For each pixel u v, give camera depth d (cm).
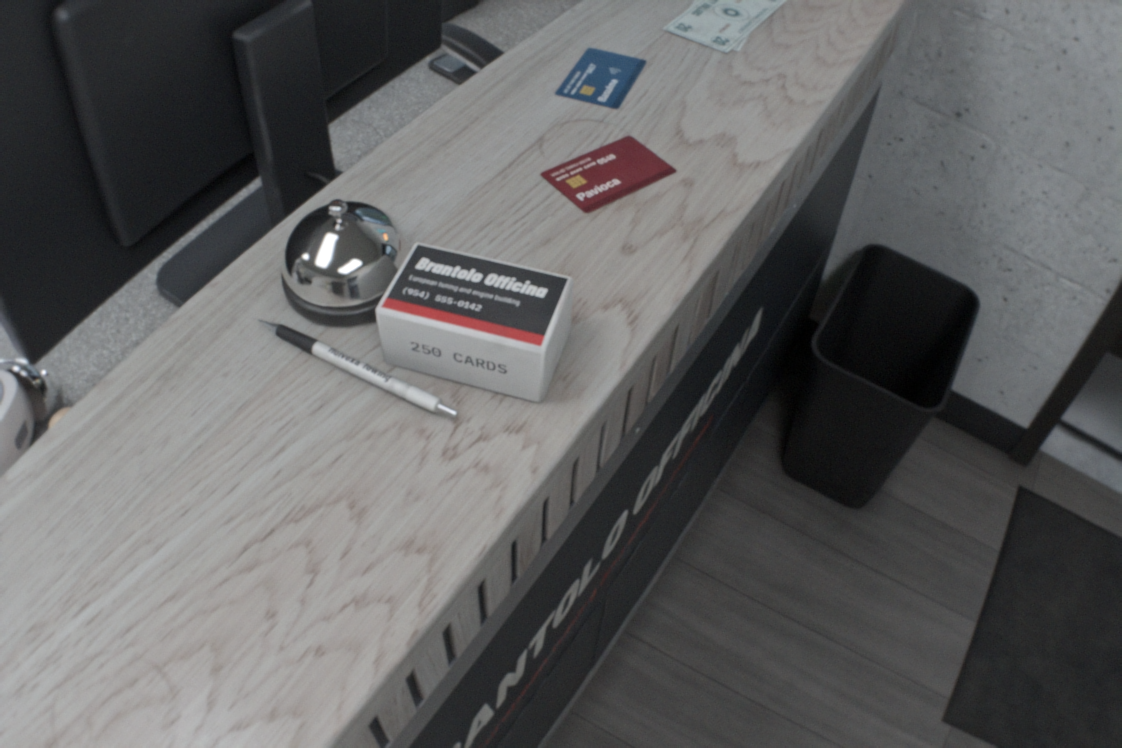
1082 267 141.1
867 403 145.9
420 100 98.9
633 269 56.2
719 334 104.0
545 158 63.2
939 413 184.4
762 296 119.8
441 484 45.5
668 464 113.1
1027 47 122.0
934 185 150.3
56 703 35.9
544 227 58.4
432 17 85.7
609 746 139.0
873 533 166.8
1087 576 159.0
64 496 43.5
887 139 150.0
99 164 55.5
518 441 47.4
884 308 172.5
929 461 178.2
